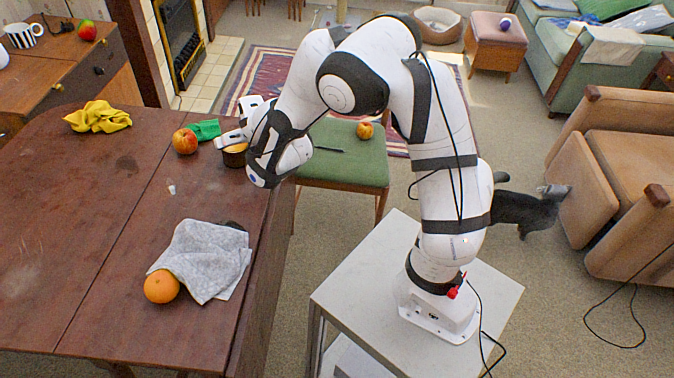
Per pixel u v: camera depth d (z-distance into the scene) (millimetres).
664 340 1741
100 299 934
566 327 1752
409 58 630
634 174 1720
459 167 610
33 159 1229
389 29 635
